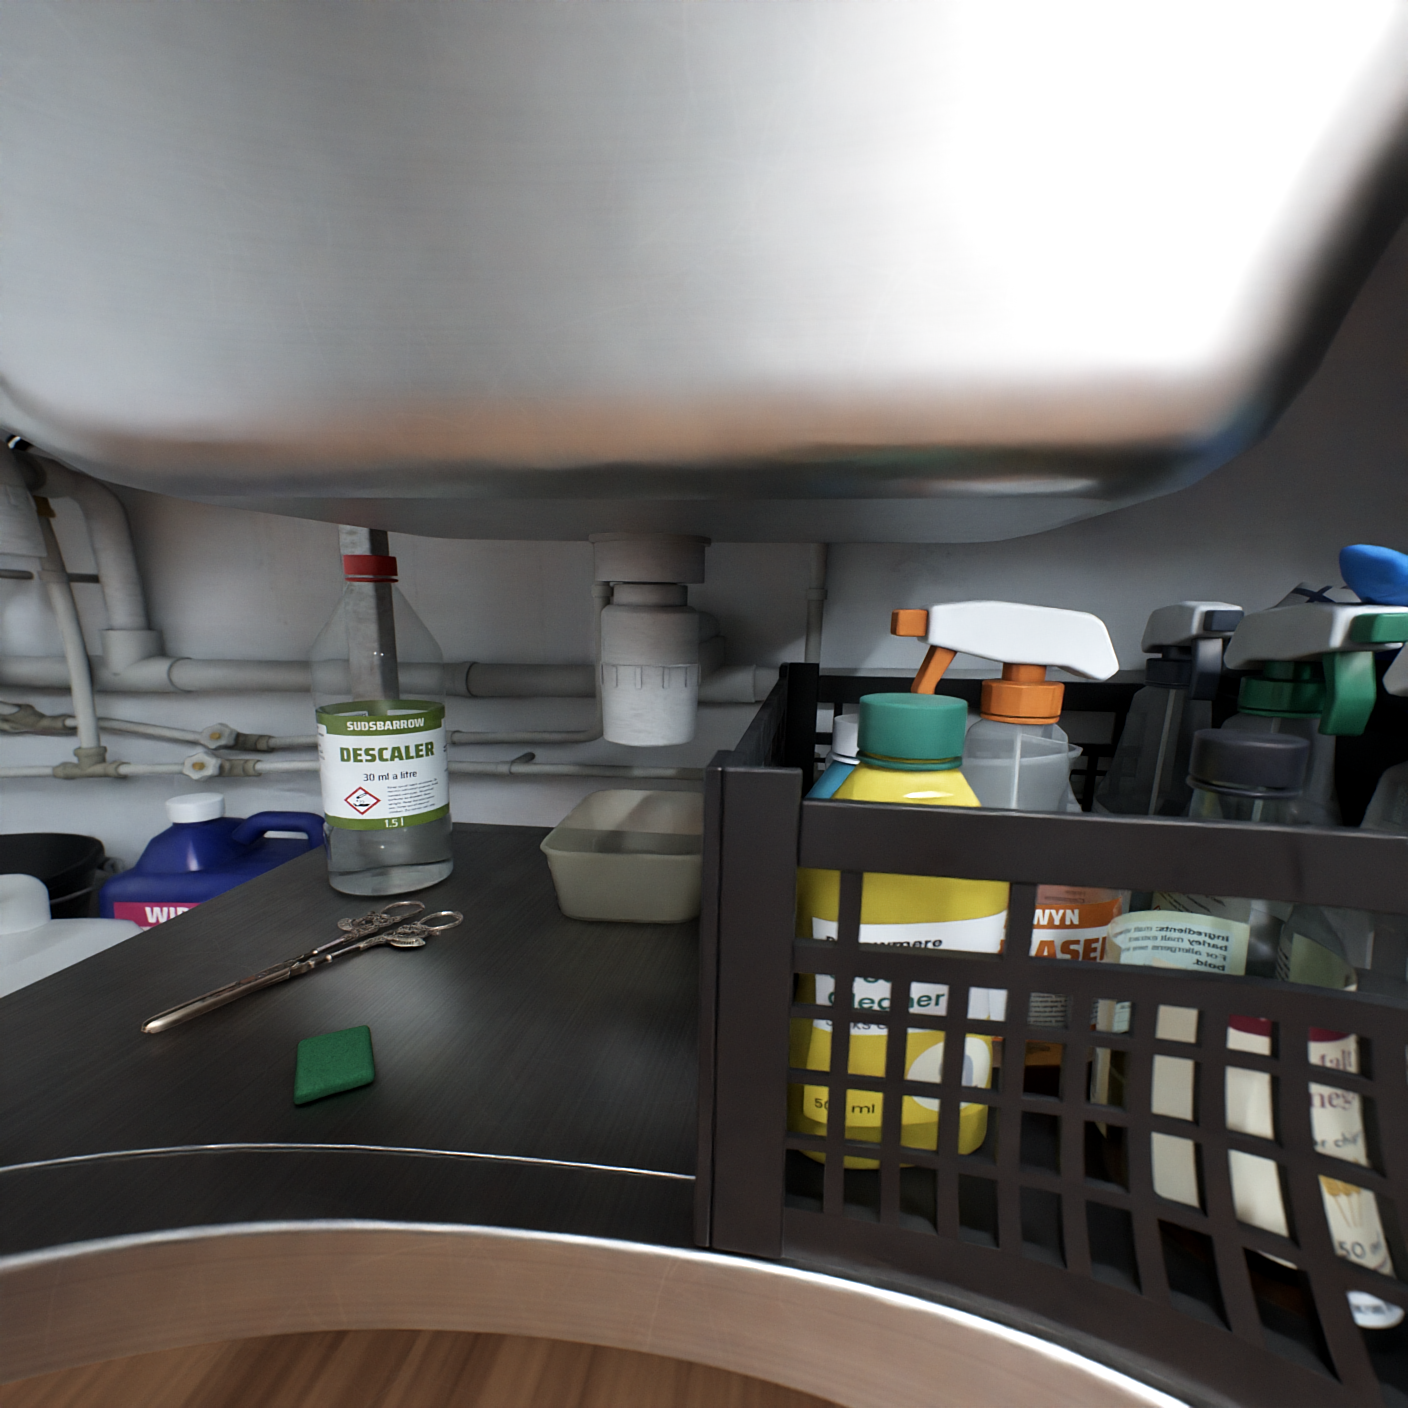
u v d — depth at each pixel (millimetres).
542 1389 481
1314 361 266
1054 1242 286
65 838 841
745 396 269
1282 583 729
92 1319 306
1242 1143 245
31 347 296
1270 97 236
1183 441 267
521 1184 305
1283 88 236
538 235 263
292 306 280
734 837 246
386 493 332
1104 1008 296
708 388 269
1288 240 243
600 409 278
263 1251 298
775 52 245
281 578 859
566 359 272
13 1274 306
